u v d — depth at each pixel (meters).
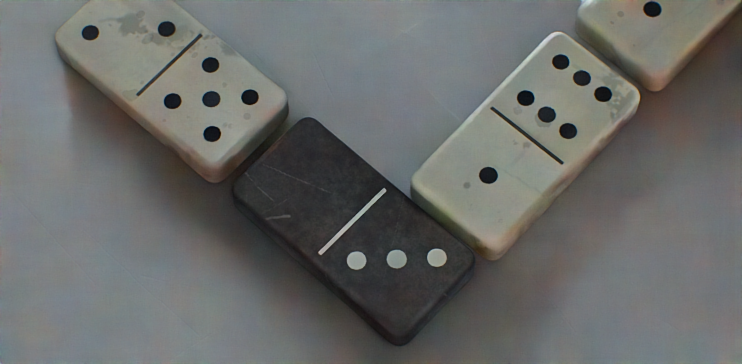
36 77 0.429
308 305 0.407
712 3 0.426
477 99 0.426
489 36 0.432
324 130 0.415
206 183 0.419
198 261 0.411
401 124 0.424
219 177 0.415
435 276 0.401
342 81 0.428
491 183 0.409
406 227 0.405
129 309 0.407
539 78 0.419
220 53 0.422
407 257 0.402
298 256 0.406
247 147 0.416
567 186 0.415
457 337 0.404
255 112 0.416
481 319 0.405
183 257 0.412
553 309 0.406
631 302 0.407
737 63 0.429
